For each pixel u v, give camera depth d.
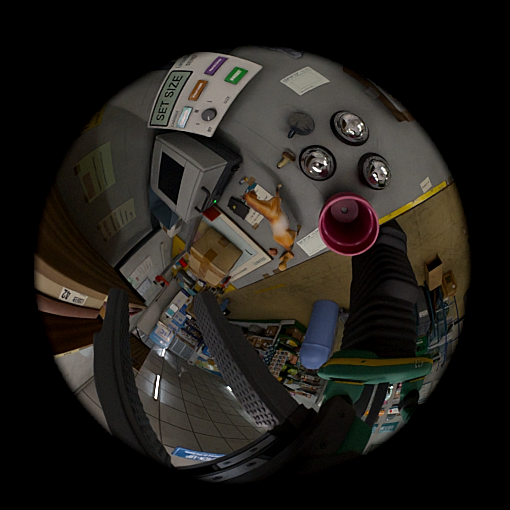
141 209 0.518
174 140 0.202
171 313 2.068
